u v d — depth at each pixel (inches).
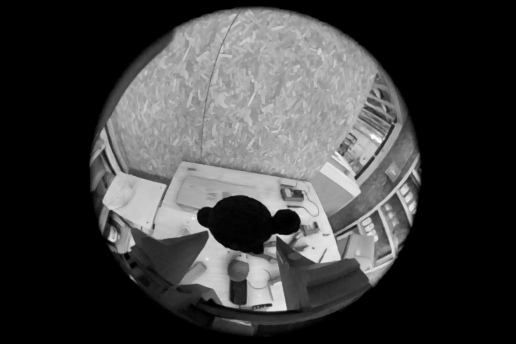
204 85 12.05
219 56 9.02
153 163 20.54
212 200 16.35
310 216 21.10
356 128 189.12
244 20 4.22
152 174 23.05
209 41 6.59
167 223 11.33
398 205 17.47
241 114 16.56
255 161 24.23
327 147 22.93
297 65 10.63
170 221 11.77
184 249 2.66
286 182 26.86
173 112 13.86
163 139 16.96
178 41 4.63
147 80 7.54
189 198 15.01
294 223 2.88
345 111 15.93
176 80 10.05
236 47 8.27
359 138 187.01
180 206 14.09
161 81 9.07
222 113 15.99
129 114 10.08
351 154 200.47
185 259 2.53
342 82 11.43
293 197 22.05
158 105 11.94
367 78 8.48
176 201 13.70
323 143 22.03
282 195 22.64
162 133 16.01
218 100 14.29
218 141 19.69
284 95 14.60
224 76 11.62
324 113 16.77
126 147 14.80
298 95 14.53
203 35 5.37
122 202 10.80
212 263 10.12
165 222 11.27
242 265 9.44
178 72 9.15
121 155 13.77
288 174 28.50
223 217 2.65
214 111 15.51
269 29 5.83
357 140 193.59
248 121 17.60
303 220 19.82
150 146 17.15
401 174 18.26
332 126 18.81
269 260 12.00
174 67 8.22
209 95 13.42
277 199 21.93
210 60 9.23
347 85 11.60
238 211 2.78
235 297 6.63
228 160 23.24
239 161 23.77
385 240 18.12
